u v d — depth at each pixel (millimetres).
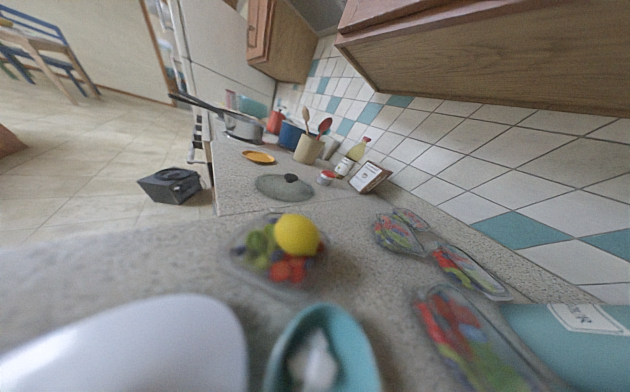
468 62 258
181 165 1383
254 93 1262
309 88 898
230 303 123
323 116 820
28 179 771
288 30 696
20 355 65
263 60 779
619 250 239
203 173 1402
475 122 352
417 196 481
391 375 121
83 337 73
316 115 873
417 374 128
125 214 800
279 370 93
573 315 188
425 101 428
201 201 1085
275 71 947
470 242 377
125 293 106
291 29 698
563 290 278
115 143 1302
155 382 64
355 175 536
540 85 243
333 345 119
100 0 1863
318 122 865
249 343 107
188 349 79
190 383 70
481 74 272
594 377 159
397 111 495
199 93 1096
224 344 88
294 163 536
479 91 319
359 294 174
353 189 527
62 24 1880
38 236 596
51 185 788
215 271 139
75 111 1515
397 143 508
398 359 132
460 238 392
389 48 306
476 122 351
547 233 291
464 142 372
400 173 512
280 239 129
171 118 2414
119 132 1479
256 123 631
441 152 412
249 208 234
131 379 62
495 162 335
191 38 870
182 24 819
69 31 1936
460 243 393
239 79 1135
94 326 77
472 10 174
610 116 234
